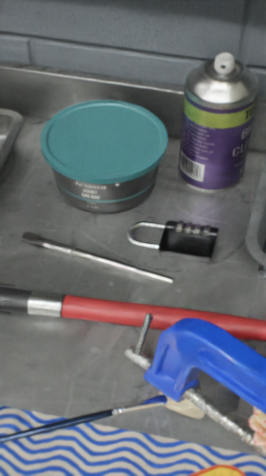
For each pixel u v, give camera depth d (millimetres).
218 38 801
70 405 725
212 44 810
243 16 772
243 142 816
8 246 831
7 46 872
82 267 815
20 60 886
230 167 840
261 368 615
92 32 829
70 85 881
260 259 750
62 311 763
